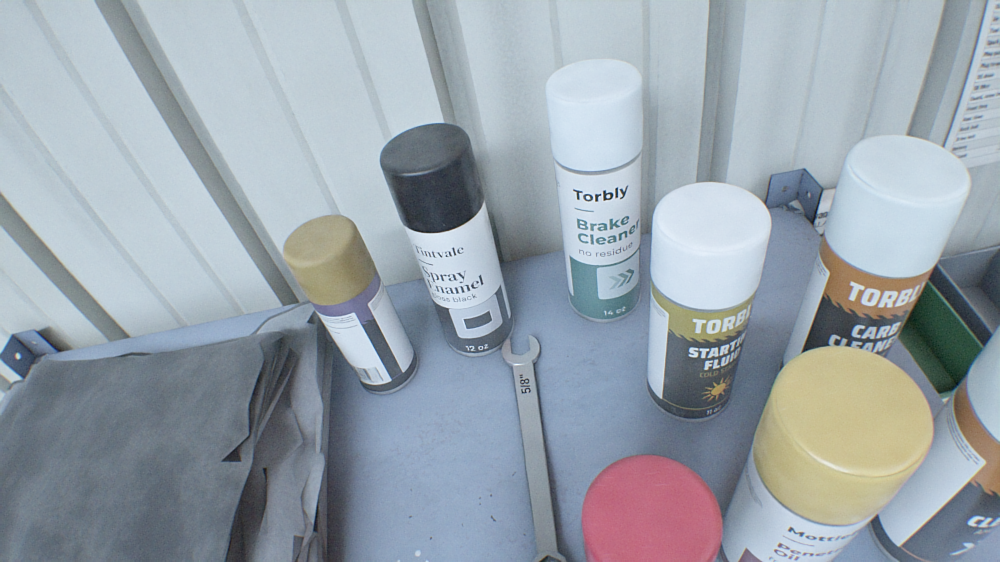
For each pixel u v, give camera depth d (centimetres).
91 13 36.6
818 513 21.4
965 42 44.5
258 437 38.8
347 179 49.3
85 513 34.4
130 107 42.2
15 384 50.4
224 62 40.7
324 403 44.1
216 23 38.6
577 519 36.6
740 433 38.6
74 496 35.2
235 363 41.2
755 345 43.5
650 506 20.9
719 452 37.9
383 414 45.5
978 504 23.0
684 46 43.6
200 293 57.3
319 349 46.8
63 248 51.1
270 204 50.4
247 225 53.6
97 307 59.2
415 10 39.9
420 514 38.8
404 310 53.7
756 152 51.6
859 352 22.1
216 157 48.4
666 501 21.0
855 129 50.6
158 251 52.7
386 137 46.9
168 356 44.2
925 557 28.1
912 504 27.2
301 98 43.5
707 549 19.4
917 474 26.6
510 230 55.4
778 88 46.9
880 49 44.7
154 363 43.8
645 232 57.8
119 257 52.7
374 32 40.5
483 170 52.2
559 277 53.0
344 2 39.0
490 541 36.6
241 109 43.6
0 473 38.2
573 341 47.2
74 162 44.8
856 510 20.4
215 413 37.9
